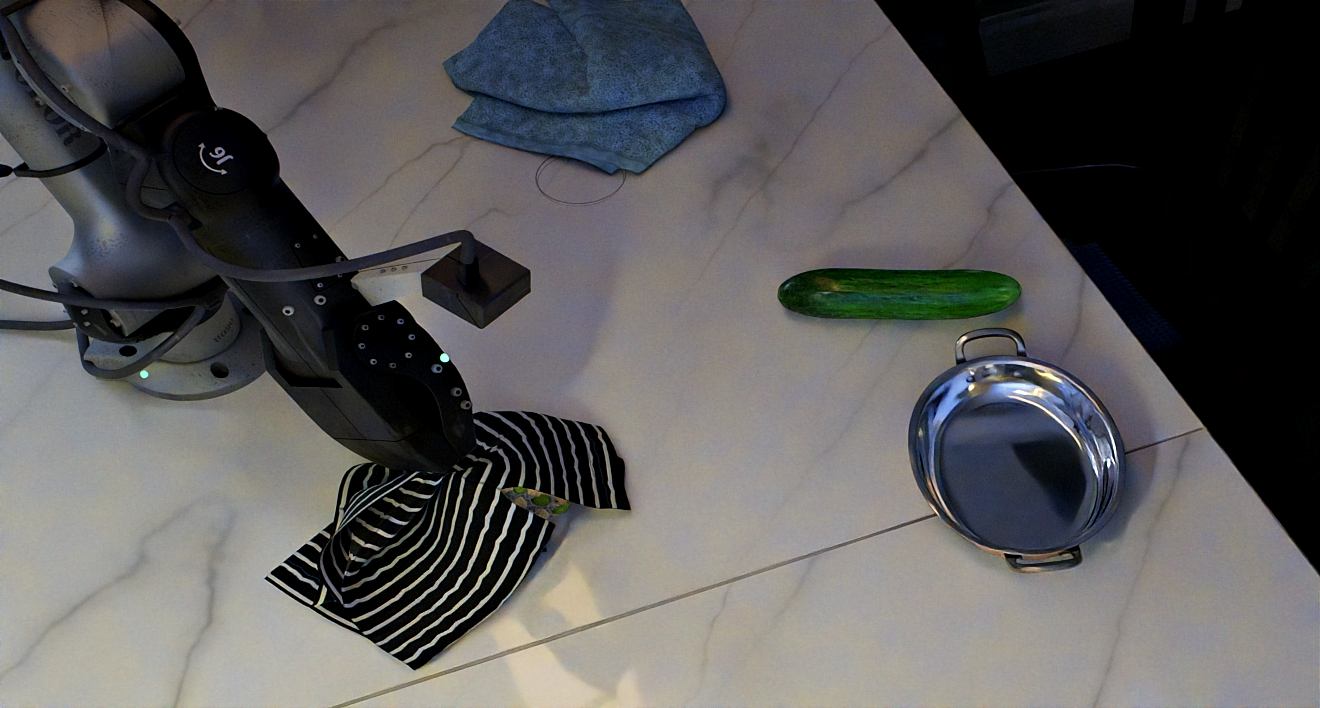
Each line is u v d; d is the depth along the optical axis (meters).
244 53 1.626
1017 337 1.415
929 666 1.311
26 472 1.393
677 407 1.428
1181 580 1.349
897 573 1.351
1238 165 1.802
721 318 1.474
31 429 1.413
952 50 2.255
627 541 1.364
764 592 1.342
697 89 1.552
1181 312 1.841
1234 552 1.362
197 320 1.375
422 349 1.251
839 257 1.508
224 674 1.304
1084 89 2.898
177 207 1.160
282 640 1.319
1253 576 1.351
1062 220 1.903
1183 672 1.309
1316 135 1.700
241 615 1.329
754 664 1.311
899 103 1.599
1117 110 2.874
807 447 1.409
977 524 1.371
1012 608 1.336
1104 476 1.385
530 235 1.518
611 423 1.420
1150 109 1.915
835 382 1.441
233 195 1.165
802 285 1.446
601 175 1.553
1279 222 2.756
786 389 1.438
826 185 1.549
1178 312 1.841
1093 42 2.934
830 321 1.473
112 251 1.323
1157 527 1.373
